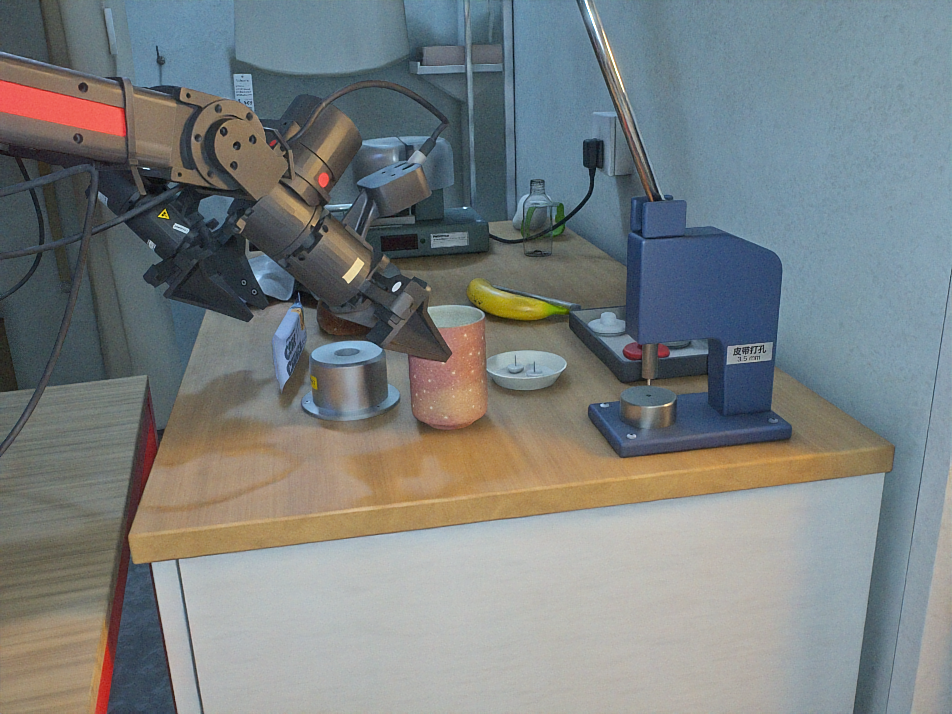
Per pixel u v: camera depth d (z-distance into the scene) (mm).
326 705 726
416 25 2635
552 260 1382
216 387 910
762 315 737
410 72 2640
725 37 1003
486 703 754
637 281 713
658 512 723
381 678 727
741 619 774
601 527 718
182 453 764
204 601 675
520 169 2030
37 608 694
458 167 2791
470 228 1428
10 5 2431
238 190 640
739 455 724
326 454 752
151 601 1954
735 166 1008
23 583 728
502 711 760
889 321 760
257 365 970
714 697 798
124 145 561
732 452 730
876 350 781
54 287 2689
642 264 704
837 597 786
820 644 800
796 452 726
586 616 744
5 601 704
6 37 2454
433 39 2656
